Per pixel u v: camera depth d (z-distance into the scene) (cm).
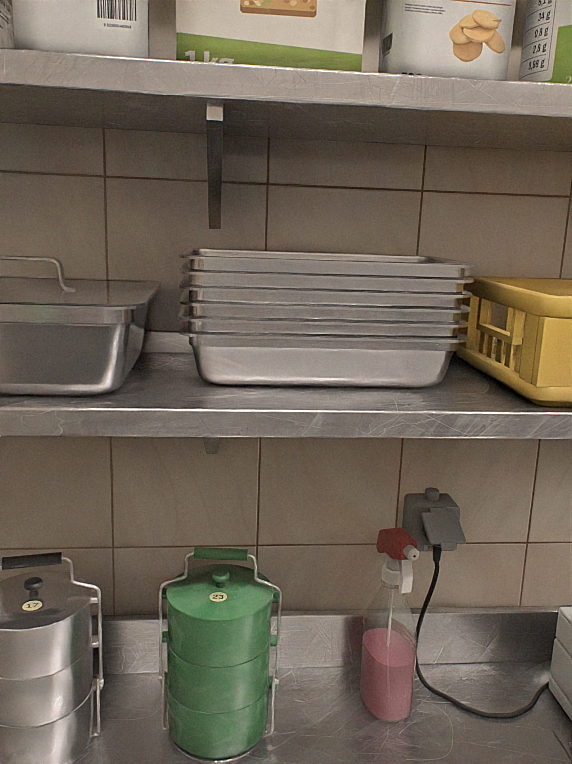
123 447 100.1
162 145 91.4
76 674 85.7
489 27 73.7
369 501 106.0
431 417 71.9
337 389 79.3
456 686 105.3
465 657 110.6
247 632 85.6
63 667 83.9
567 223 99.4
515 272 100.2
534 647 111.4
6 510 100.5
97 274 94.3
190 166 92.3
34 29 69.0
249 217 94.6
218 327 74.7
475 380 86.7
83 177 91.3
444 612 108.5
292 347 76.0
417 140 88.8
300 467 103.6
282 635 106.4
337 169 94.3
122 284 86.0
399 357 77.9
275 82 62.9
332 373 78.0
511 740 94.9
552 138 82.3
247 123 78.8
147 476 101.5
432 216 97.1
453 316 77.2
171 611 87.0
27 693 82.3
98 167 91.2
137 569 104.7
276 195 94.3
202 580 91.5
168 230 93.9
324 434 71.1
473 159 95.9
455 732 95.9
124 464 100.7
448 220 97.5
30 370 69.1
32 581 86.1
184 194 93.0
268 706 99.4
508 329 96.9
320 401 73.8
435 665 110.1
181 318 74.3
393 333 76.9
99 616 89.6
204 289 72.6
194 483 102.5
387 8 74.7
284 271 74.1
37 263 93.2
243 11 69.5
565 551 111.5
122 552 103.8
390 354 77.7
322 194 94.9
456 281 75.2
